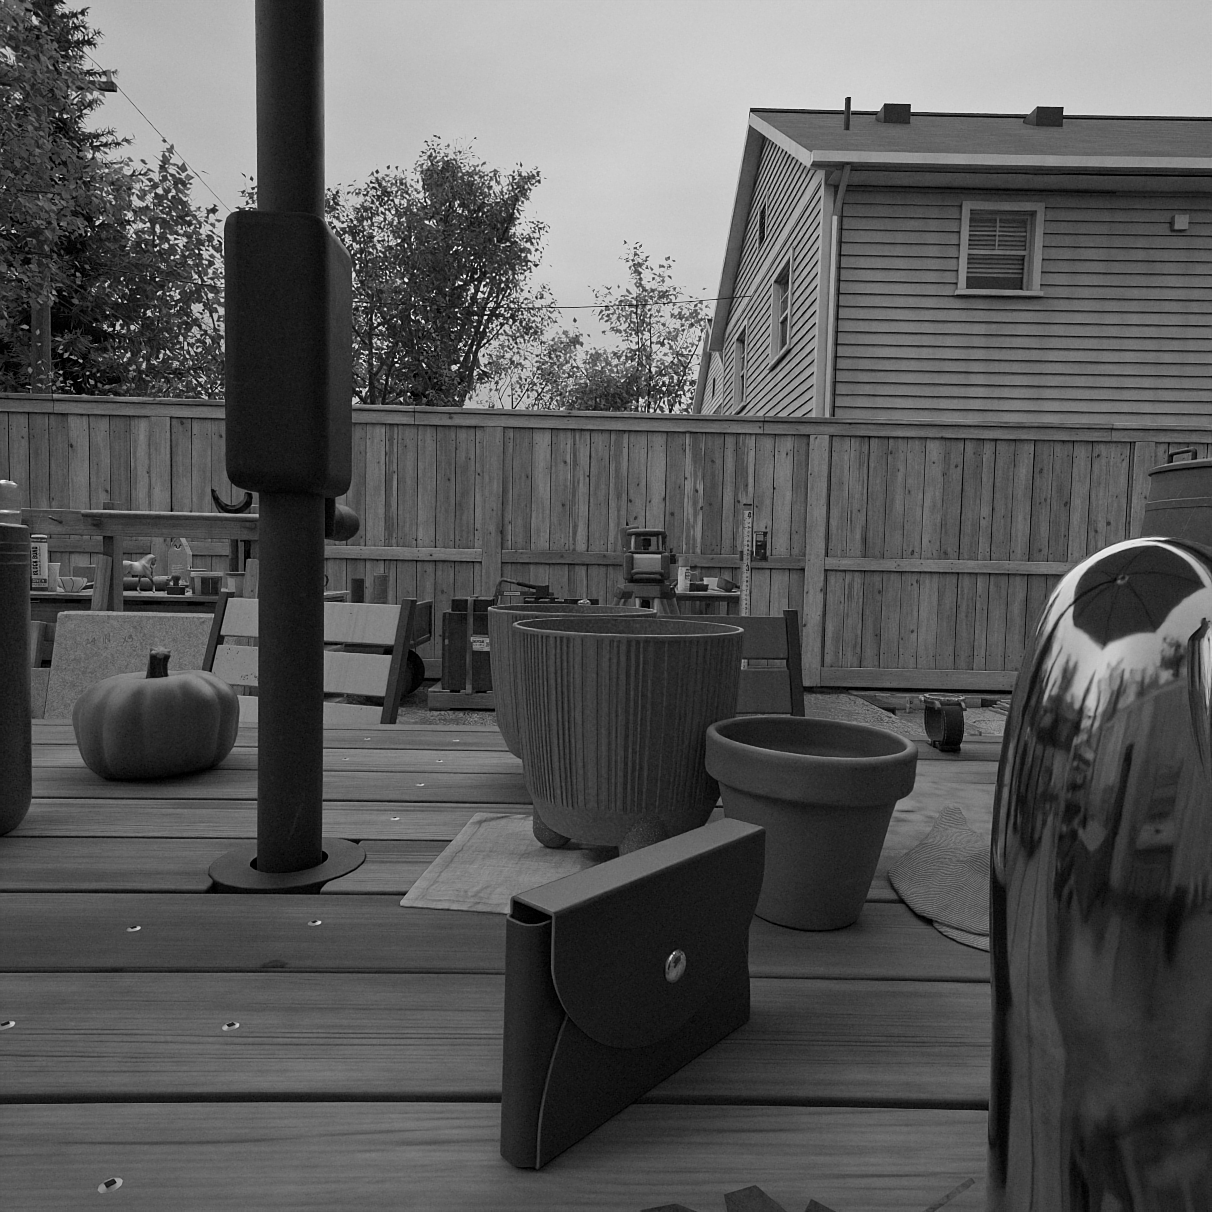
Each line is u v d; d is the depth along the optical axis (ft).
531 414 20.321
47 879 1.645
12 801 1.882
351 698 18.225
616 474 20.528
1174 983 0.446
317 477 1.617
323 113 1.684
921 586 20.804
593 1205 0.845
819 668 20.803
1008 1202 0.516
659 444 20.511
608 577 20.651
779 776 1.399
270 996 1.223
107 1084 1.021
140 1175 0.877
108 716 2.287
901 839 1.986
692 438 20.515
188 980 1.266
